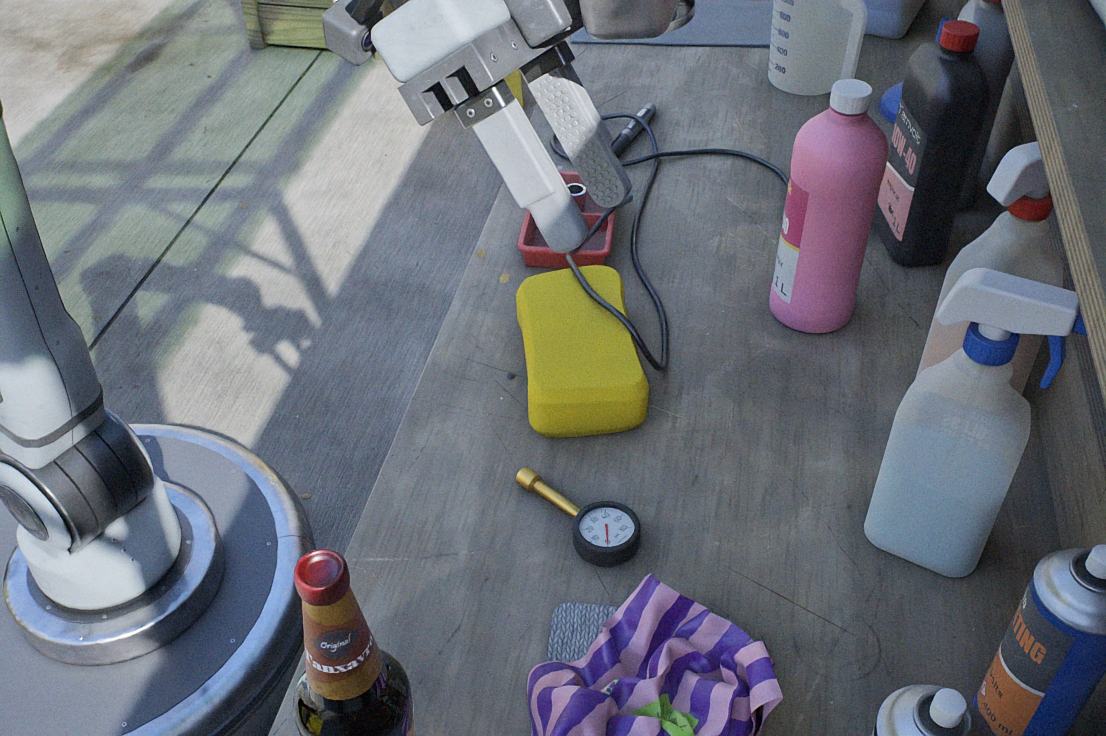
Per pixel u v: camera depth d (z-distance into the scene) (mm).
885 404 1027
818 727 781
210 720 1263
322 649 566
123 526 1291
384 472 966
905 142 1134
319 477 2120
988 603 859
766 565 888
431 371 1064
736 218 1256
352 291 2554
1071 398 921
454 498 943
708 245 1217
